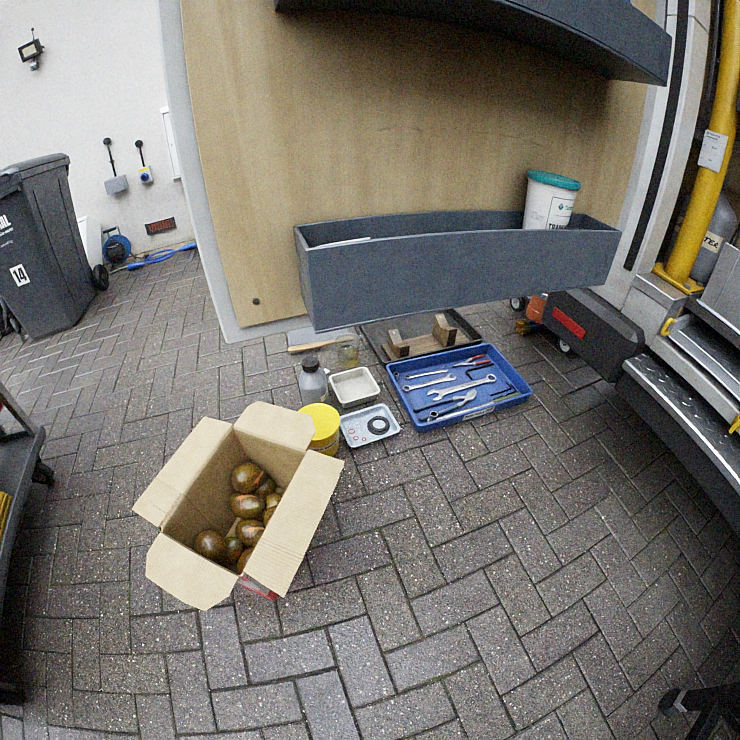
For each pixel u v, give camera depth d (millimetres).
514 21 200
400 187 368
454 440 1000
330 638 596
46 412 1087
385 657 561
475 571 701
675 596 532
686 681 354
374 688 508
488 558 719
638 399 642
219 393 1178
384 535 788
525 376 1205
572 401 1098
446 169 366
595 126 361
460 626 600
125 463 930
